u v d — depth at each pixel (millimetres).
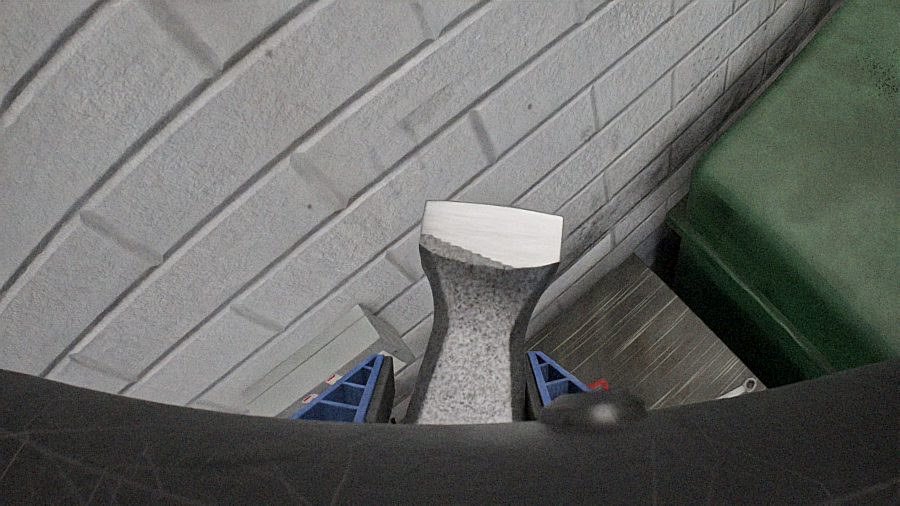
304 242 388
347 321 472
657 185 728
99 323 313
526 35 386
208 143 289
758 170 568
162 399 403
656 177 707
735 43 607
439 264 112
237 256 357
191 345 384
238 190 323
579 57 439
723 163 587
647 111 571
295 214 366
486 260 110
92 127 237
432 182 431
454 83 375
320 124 330
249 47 269
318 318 459
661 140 642
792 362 646
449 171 435
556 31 402
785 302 571
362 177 382
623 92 515
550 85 440
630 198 696
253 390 463
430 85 364
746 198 560
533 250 110
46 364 301
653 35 484
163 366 379
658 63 521
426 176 422
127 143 256
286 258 388
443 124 396
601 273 820
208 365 411
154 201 289
